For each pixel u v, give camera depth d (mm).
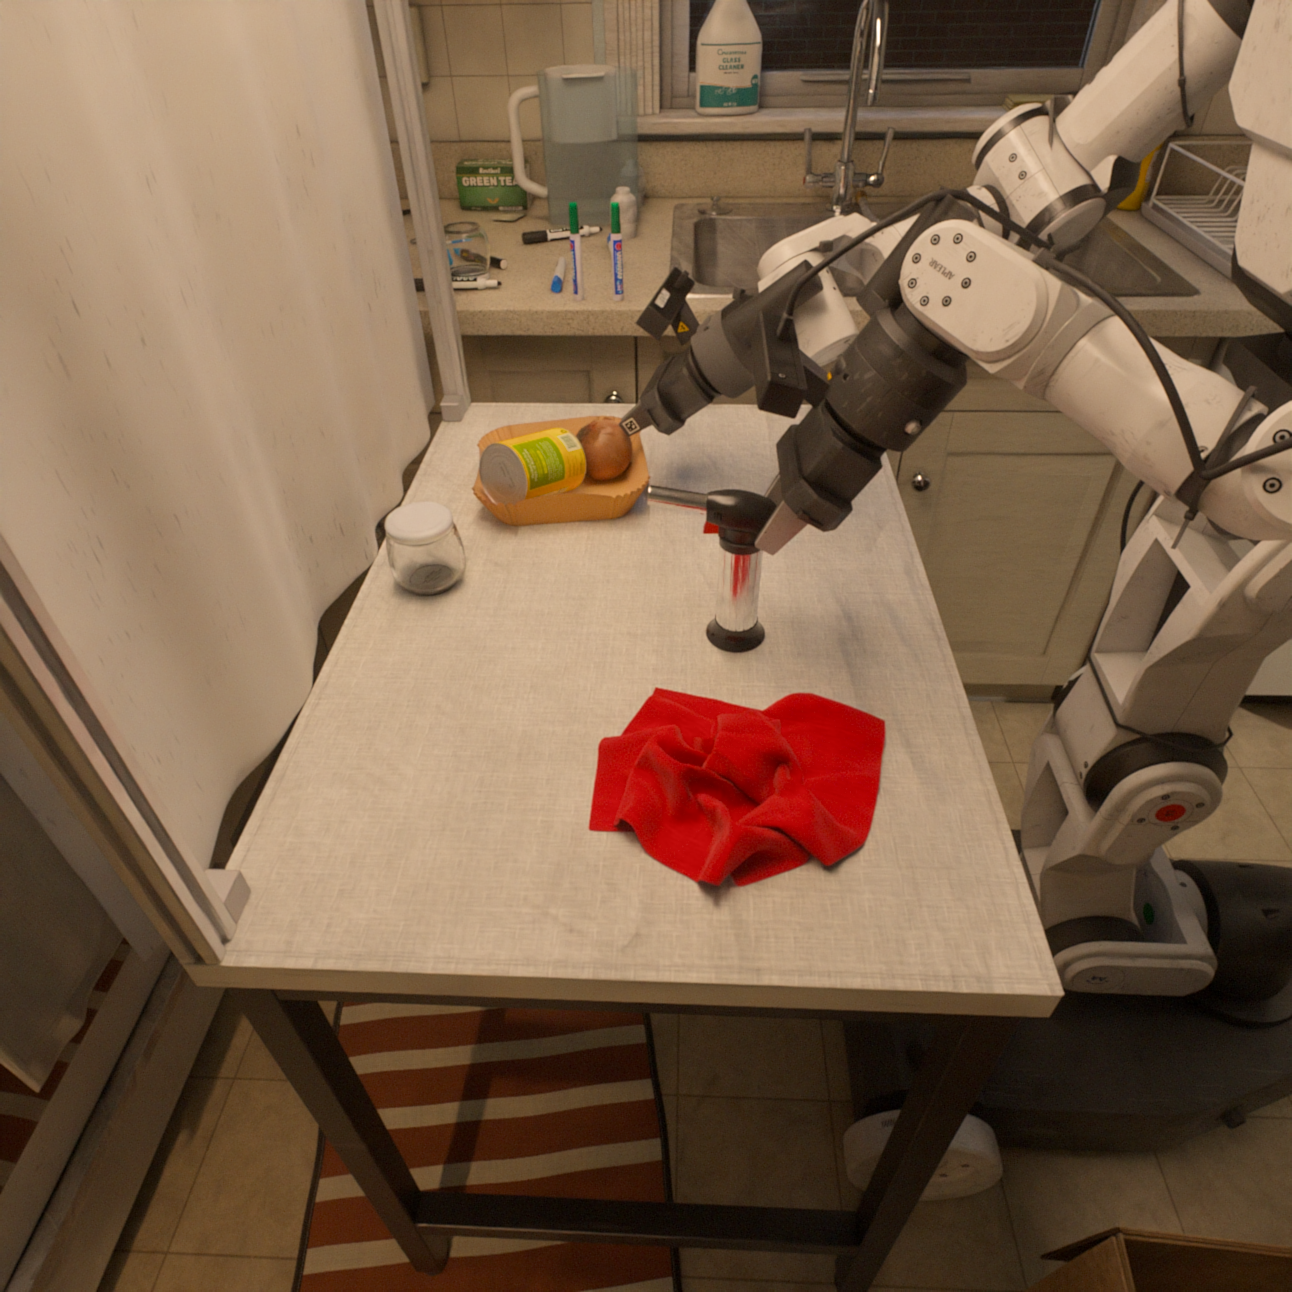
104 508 550
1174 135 1653
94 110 513
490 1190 1220
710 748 718
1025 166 856
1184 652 826
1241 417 510
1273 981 1182
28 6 461
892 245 877
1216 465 515
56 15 482
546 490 1001
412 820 695
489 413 1237
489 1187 1223
